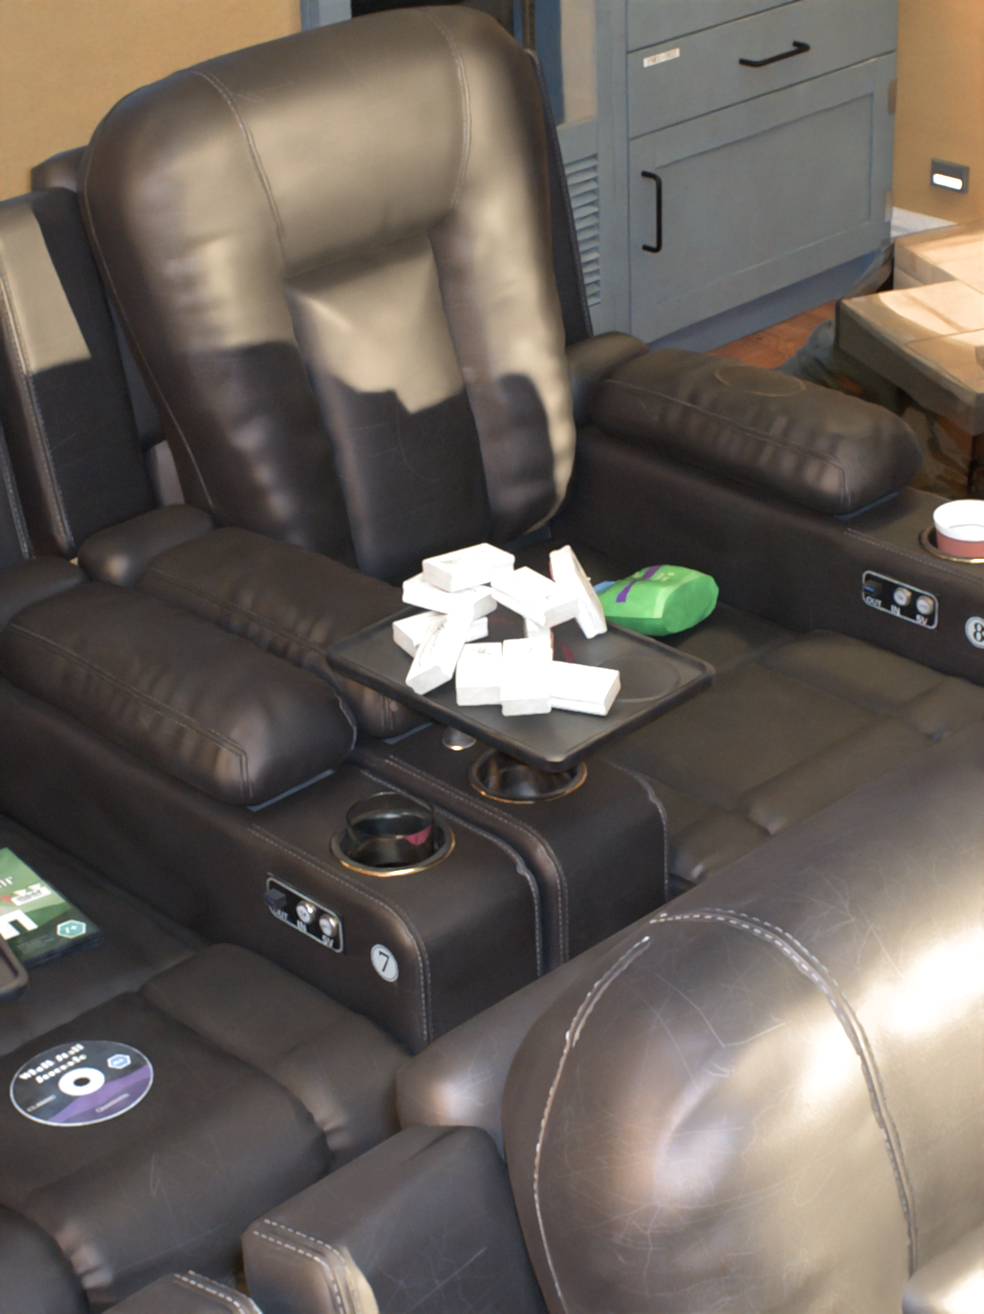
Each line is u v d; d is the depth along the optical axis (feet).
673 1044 4.430
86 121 12.487
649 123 14.964
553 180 10.918
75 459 9.569
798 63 15.686
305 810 8.281
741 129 15.519
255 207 9.391
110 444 9.690
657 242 15.139
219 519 9.763
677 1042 4.431
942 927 4.684
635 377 10.492
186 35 12.728
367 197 9.728
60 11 12.199
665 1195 4.376
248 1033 7.827
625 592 9.880
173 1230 7.210
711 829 8.684
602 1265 4.458
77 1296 7.022
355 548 10.021
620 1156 4.407
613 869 8.247
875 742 9.141
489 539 10.586
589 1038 4.535
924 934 4.660
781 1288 4.456
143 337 9.466
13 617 8.933
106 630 8.650
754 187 15.793
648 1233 4.391
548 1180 4.516
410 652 8.152
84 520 9.618
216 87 9.339
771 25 15.416
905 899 4.682
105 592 8.966
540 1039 4.666
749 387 10.211
